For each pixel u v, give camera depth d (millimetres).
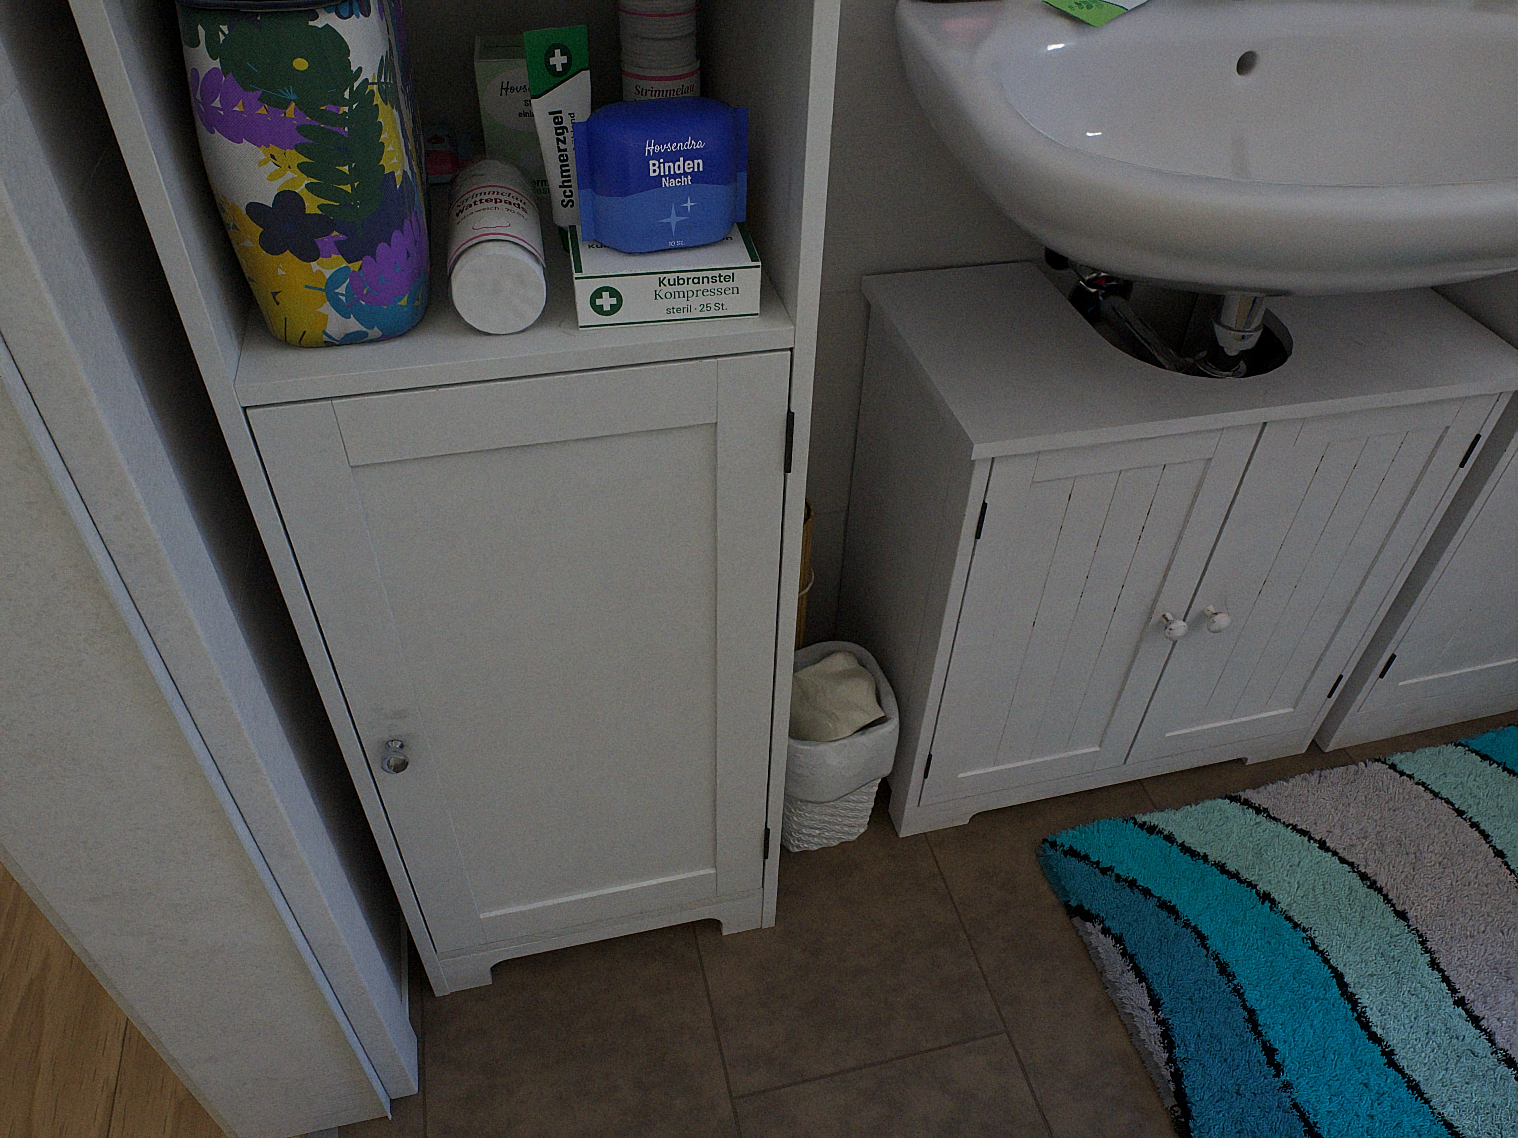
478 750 905
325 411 656
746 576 839
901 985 1169
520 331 686
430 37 856
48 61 541
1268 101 939
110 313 585
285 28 533
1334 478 1066
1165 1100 1076
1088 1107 1077
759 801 1047
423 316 696
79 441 522
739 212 708
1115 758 1310
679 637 873
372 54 562
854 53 962
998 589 1045
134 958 783
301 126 564
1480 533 1176
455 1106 1059
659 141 630
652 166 636
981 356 996
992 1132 1057
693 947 1195
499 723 889
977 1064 1107
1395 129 959
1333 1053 1110
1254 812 1324
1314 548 1136
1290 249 654
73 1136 1022
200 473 709
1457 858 1281
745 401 729
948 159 1053
